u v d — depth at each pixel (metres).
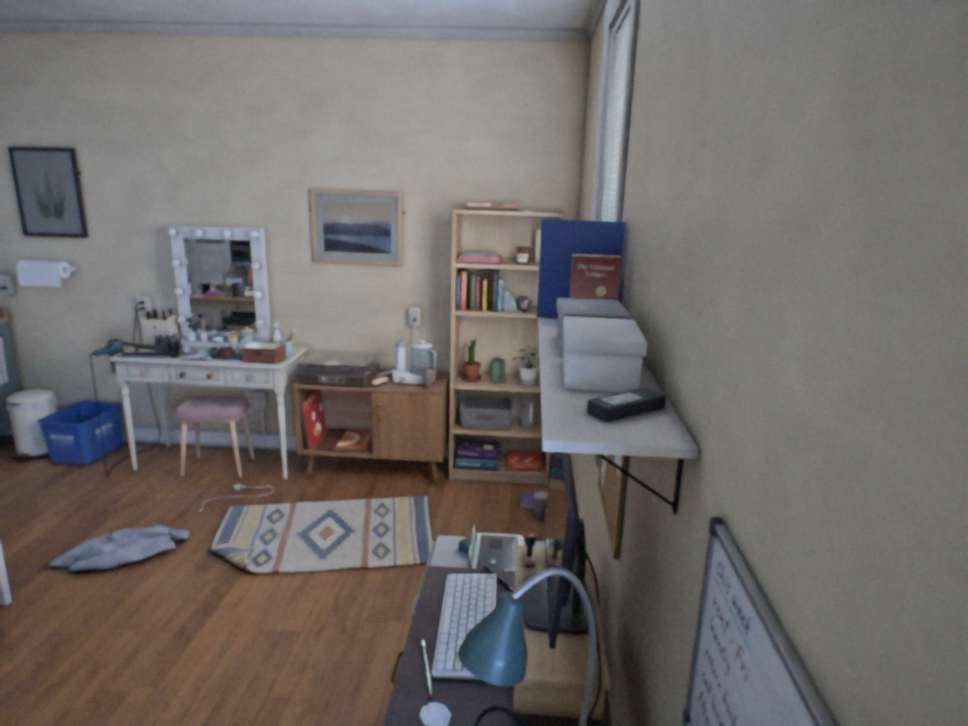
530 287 3.925
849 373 0.559
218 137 3.837
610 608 1.891
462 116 3.713
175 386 4.306
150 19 3.578
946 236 0.437
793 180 0.700
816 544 0.607
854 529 0.540
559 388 1.291
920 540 0.450
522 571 1.586
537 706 1.267
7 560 3.053
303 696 2.306
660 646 1.229
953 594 0.414
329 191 3.860
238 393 4.290
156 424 4.394
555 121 3.687
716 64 1.024
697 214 1.100
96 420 4.091
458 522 3.512
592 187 3.085
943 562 0.425
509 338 4.023
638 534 1.504
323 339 4.144
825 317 0.609
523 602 0.981
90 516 3.462
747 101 0.865
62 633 2.583
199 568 3.035
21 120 3.887
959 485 0.413
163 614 2.712
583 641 1.349
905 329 0.479
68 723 2.164
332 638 2.600
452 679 1.358
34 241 4.092
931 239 0.453
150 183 3.940
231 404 3.944
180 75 3.754
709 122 1.050
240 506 3.588
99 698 2.271
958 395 0.418
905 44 0.496
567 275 1.933
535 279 3.909
